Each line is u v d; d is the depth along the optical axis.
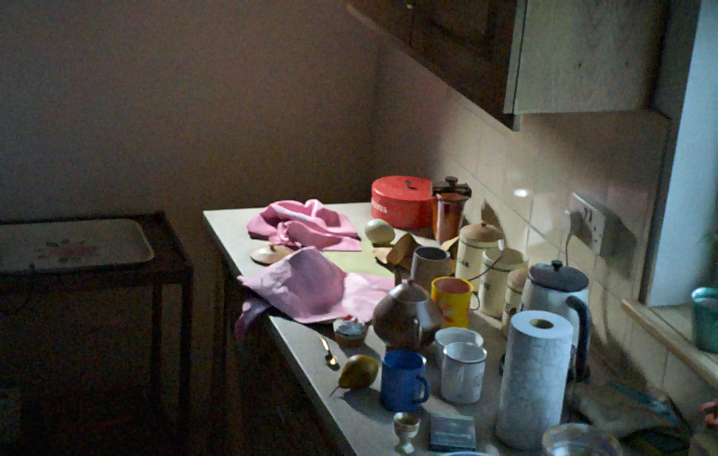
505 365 2.408
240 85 3.836
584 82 2.491
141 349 4.047
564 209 2.907
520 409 2.391
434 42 2.742
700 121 2.499
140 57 3.709
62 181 3.768
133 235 3.688
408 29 2.869
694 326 2.458
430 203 3.357
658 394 2.590
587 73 2.486
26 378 3.958
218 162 3.902
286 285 2.892
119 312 3.977
